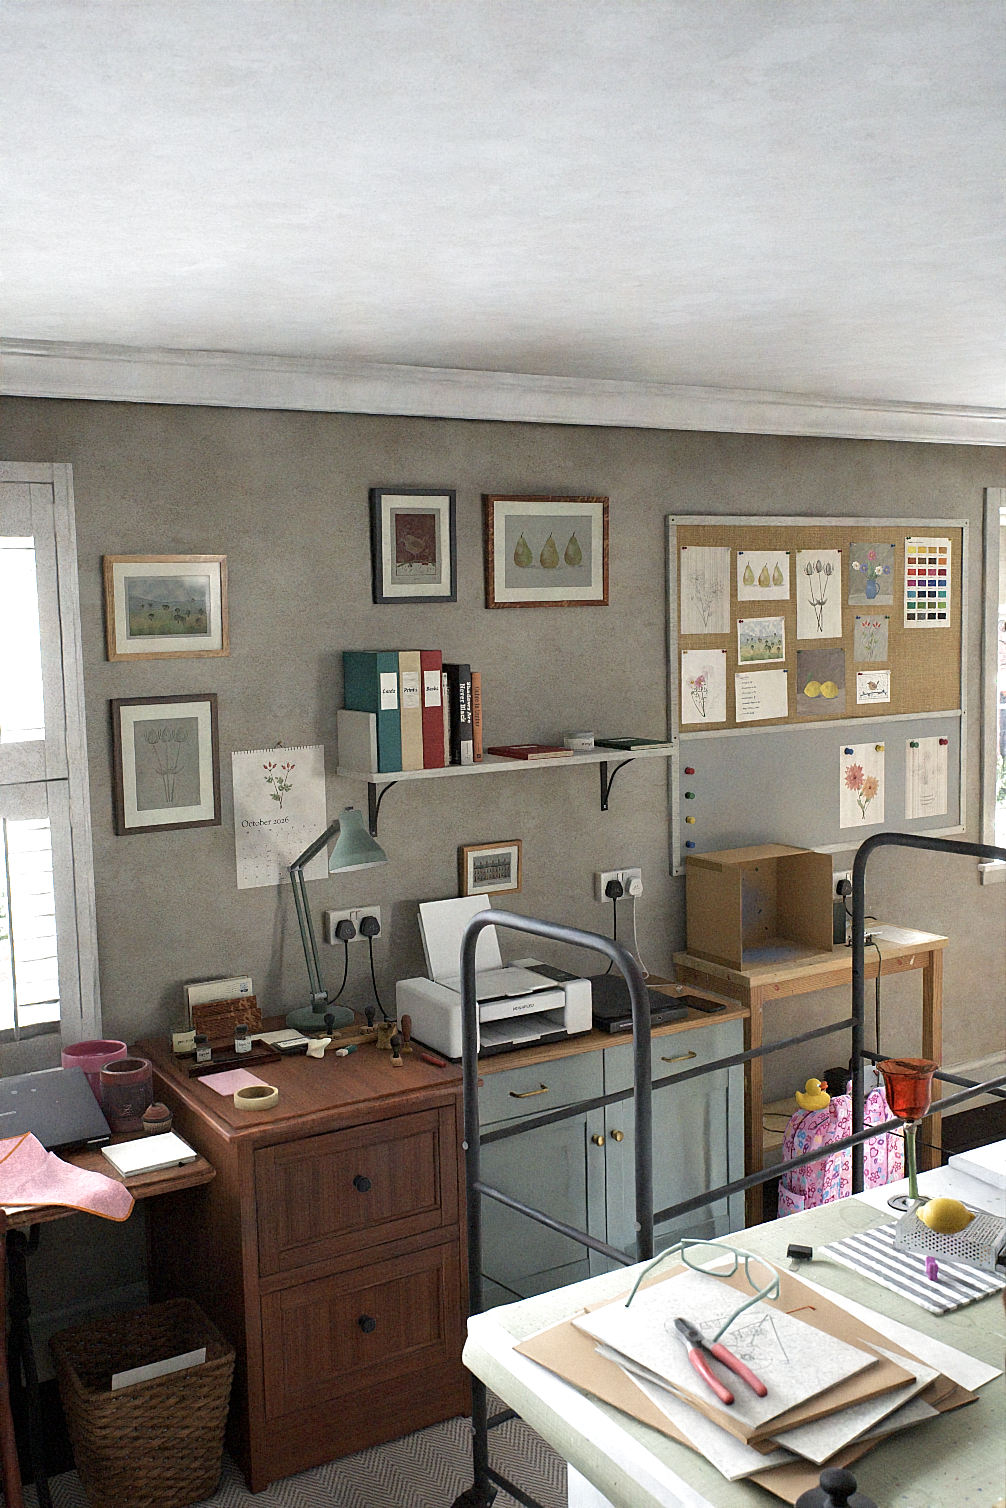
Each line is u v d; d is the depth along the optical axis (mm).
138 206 1952
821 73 1509
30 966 3422
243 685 3604
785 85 1542
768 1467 1491
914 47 1443
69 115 1585
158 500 3457
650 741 4071
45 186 1850
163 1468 2901
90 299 2535
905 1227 1989
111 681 3431
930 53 1460
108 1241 3531
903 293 2644
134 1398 2833
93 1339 3081
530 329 2915
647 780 4283
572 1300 1883
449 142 1709
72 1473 3072
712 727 4379
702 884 4262
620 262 2346
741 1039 3923
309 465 3651
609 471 4128
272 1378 2984
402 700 3602
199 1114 3019
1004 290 2638
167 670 3500
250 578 3592
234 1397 3063
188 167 1783
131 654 3430
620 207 2013
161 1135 3035
